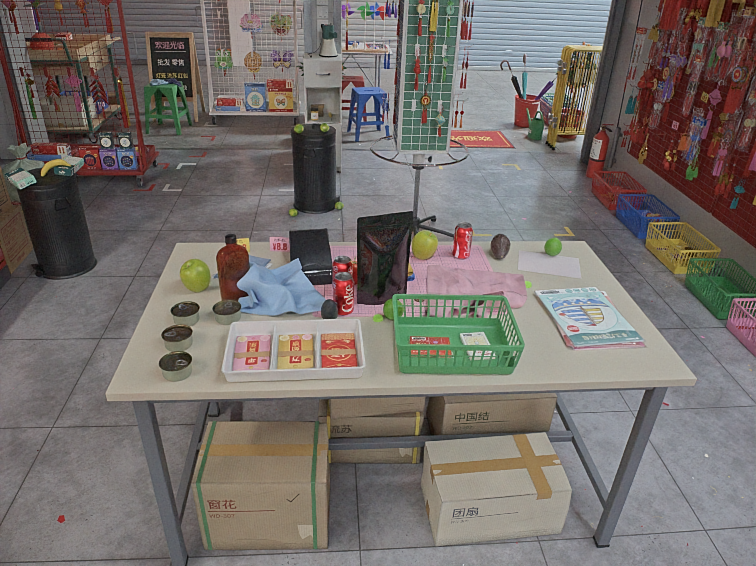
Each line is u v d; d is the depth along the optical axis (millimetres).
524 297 1826
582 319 1728
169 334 1559
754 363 2850
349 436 2158
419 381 1489
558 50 8917
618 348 1639
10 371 2606
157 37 5788
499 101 7282
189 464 1979
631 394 2625
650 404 1625
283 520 1830
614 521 1881
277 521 1831
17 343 2782
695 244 3773
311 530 1859
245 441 1880
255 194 4452
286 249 2061
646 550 1942
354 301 1797
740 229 3425
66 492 2060
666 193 4202
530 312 1782
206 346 1582
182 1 8175
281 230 3935
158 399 1428
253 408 2467
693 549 1949
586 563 1896
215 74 8078
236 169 4900
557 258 2087
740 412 2542
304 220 4082
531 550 1932
